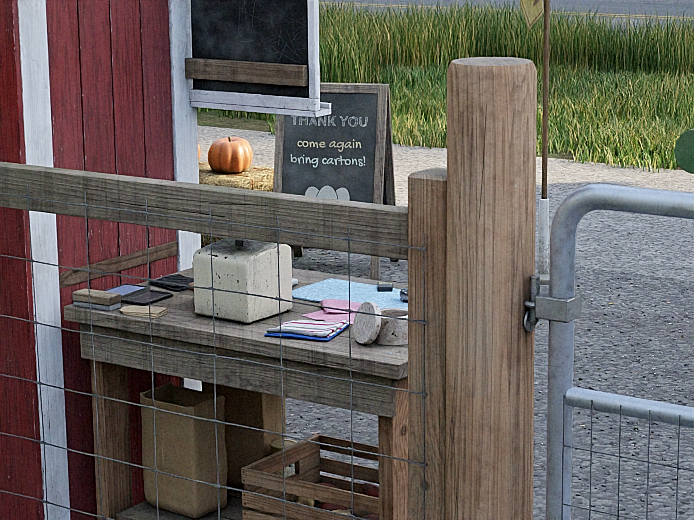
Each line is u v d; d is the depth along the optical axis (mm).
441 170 2996
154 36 4326
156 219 3318
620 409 2827
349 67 13937
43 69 4008
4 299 4097
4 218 4046
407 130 11817
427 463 3052
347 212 3067
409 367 3037
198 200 3251
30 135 3998
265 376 3799
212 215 3239
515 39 16074
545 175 7624
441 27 15987
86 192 3405
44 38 3999
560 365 2886
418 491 3074
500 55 15831
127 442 4203
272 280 3928
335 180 7777
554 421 2911
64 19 4056
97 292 4058
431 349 3005
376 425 5754
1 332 4123
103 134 4213
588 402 2872
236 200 3201
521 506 2985
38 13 3974
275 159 7839
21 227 4021
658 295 7431
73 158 4135
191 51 4441
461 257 2891
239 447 4311
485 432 2935
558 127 11926
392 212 3014
